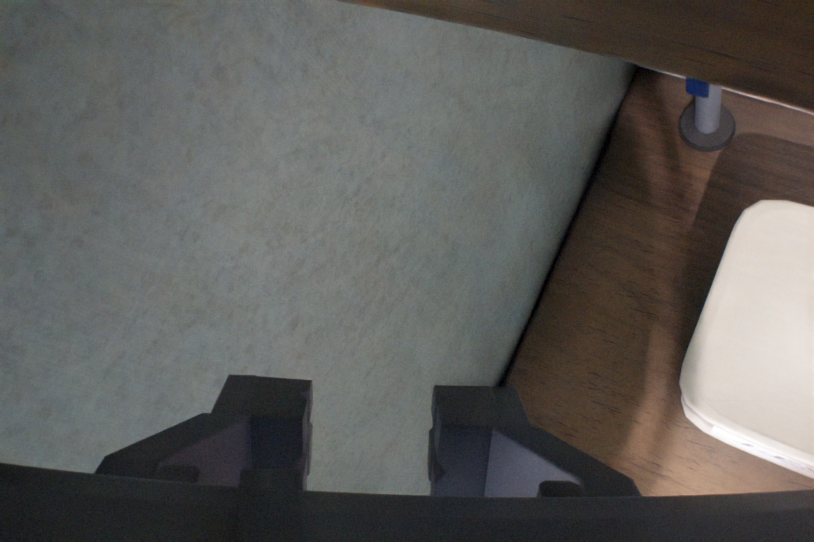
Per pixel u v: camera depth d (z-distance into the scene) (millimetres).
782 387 339
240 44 171
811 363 337
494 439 109
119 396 175
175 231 174
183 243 178
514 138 346
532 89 345
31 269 140
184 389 197
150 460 90
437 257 315
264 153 194
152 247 169
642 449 418
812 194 426
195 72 162
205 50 162
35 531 62
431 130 271
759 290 356
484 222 349
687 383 355
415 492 398
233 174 186
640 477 414
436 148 279
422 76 251
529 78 337
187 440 97
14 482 69
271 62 183
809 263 351
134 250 164
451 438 110
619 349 441
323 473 291
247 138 185
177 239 176
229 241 193
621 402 431
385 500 75
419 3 87
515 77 322
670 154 467
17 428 148
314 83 201
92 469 174
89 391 165
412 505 74
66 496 68
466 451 111
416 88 251
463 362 392
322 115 210
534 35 82
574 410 439
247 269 204
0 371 140
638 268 452
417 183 276
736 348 352
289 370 242
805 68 63
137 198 160
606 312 451
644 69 491
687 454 408
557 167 419
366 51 217
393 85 237
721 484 396
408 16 230
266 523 64
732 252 366
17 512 64
